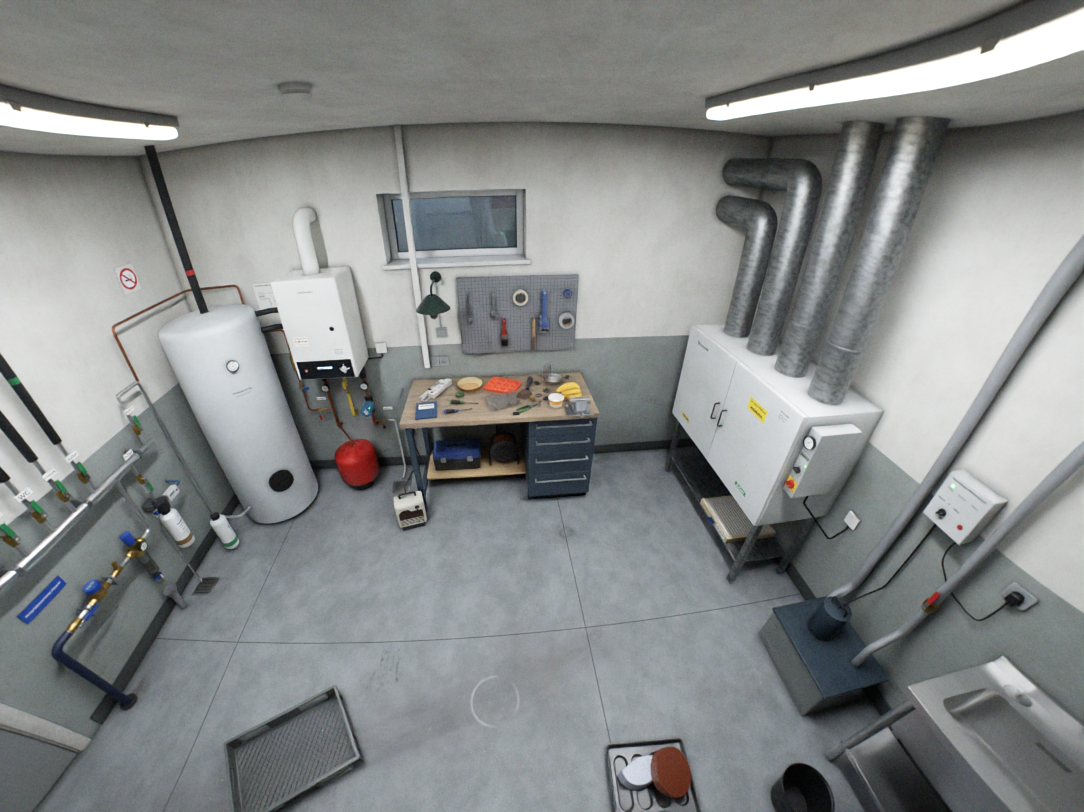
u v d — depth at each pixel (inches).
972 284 52.08
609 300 116.30
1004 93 33.71
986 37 20.58
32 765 55.49
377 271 106.05
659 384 133.58
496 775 64.59
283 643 85.15
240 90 41.09
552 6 24.71
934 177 55.78
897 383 67.34
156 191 88.33
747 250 92.69
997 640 48.87
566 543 111.93
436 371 123.84
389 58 35.81
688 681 78.19
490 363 124.01
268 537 112.48
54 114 32.68
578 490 123.41
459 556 108.33
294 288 93.42
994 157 46.94
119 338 80.80
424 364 120.42
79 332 70.38
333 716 72.19
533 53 36.12
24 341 59.22
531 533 115.27
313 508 123.31
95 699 65.55
